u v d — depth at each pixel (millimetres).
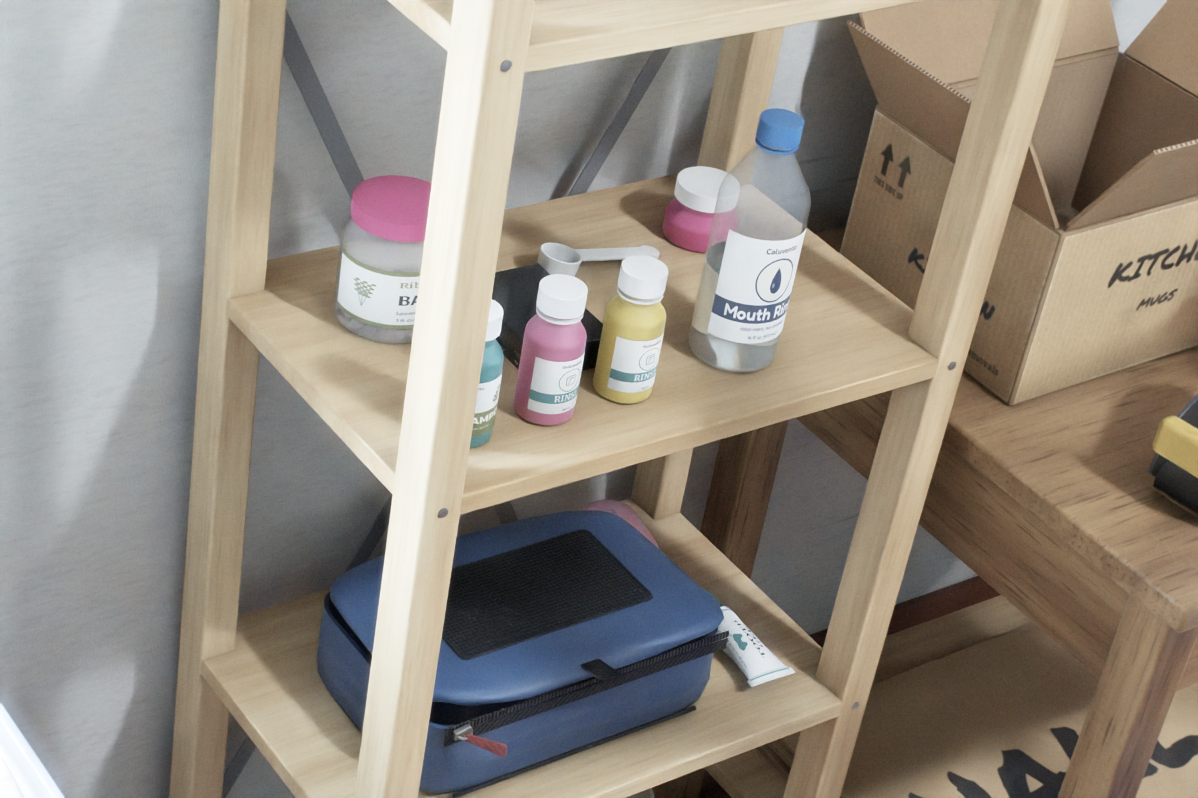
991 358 1996
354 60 1800
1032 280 1935
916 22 2061
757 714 2023
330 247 1852
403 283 1719
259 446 1969
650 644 1928
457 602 1929
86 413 1843
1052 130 2204
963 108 1871
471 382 1554
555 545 2009
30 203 1704
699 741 1984
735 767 2409
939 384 1866
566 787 1916
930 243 2022
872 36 1927
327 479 2038
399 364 1733
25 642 1942
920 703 2497
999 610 2687
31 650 1951
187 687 2015
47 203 1713
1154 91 2174
